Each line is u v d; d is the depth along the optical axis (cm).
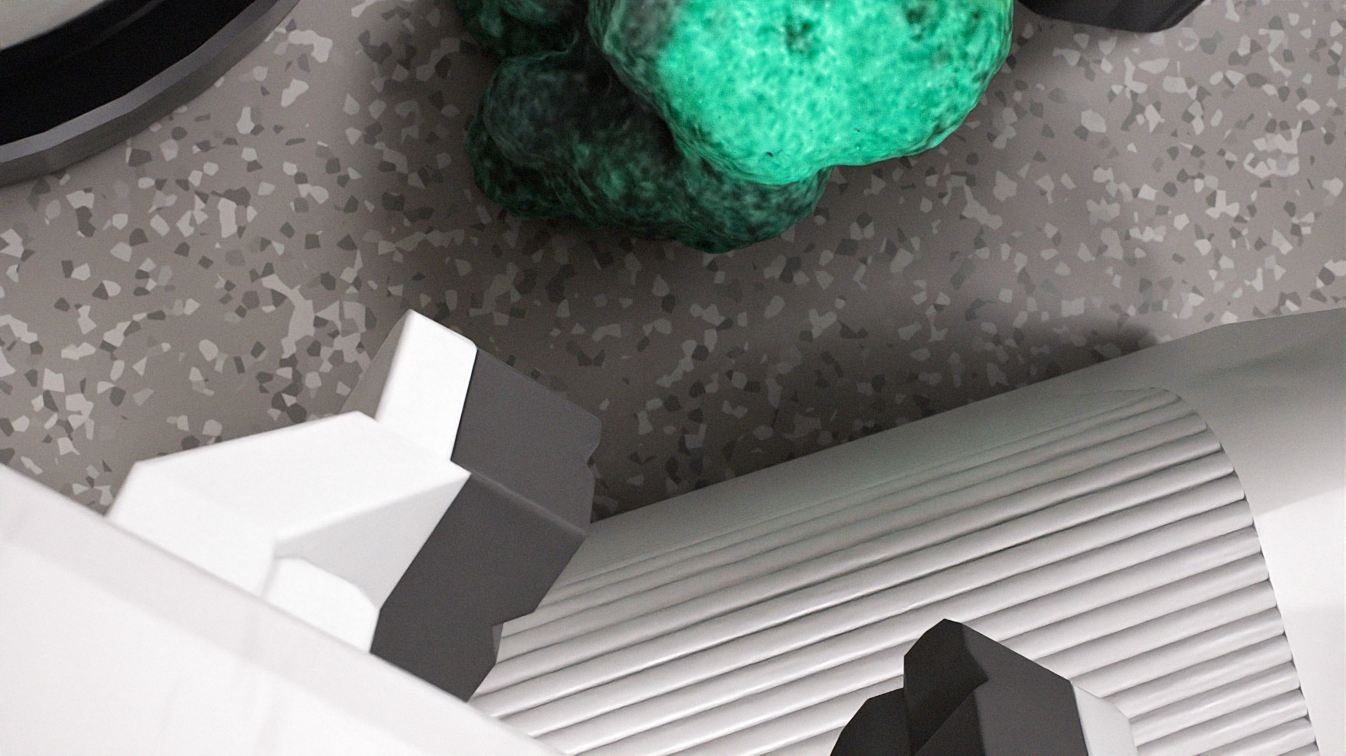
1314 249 33.1
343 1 29.8
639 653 21.3
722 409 30.9
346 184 29.8
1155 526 22.5
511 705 21.0
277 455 10.3
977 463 23.0
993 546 22.1
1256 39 33.0
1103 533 22.3
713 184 25.3
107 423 29.0
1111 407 23.8
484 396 12.2
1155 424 23.2
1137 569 22.4
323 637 8.1
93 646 7.2
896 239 31.6
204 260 29.3
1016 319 32.0
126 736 7.0
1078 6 31.7
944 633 13.8
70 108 26.7
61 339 28.9
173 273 29.2
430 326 12.5
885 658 21.7
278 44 29.6
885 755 13.7
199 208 29.3
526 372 30.3
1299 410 23.2
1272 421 23.1
